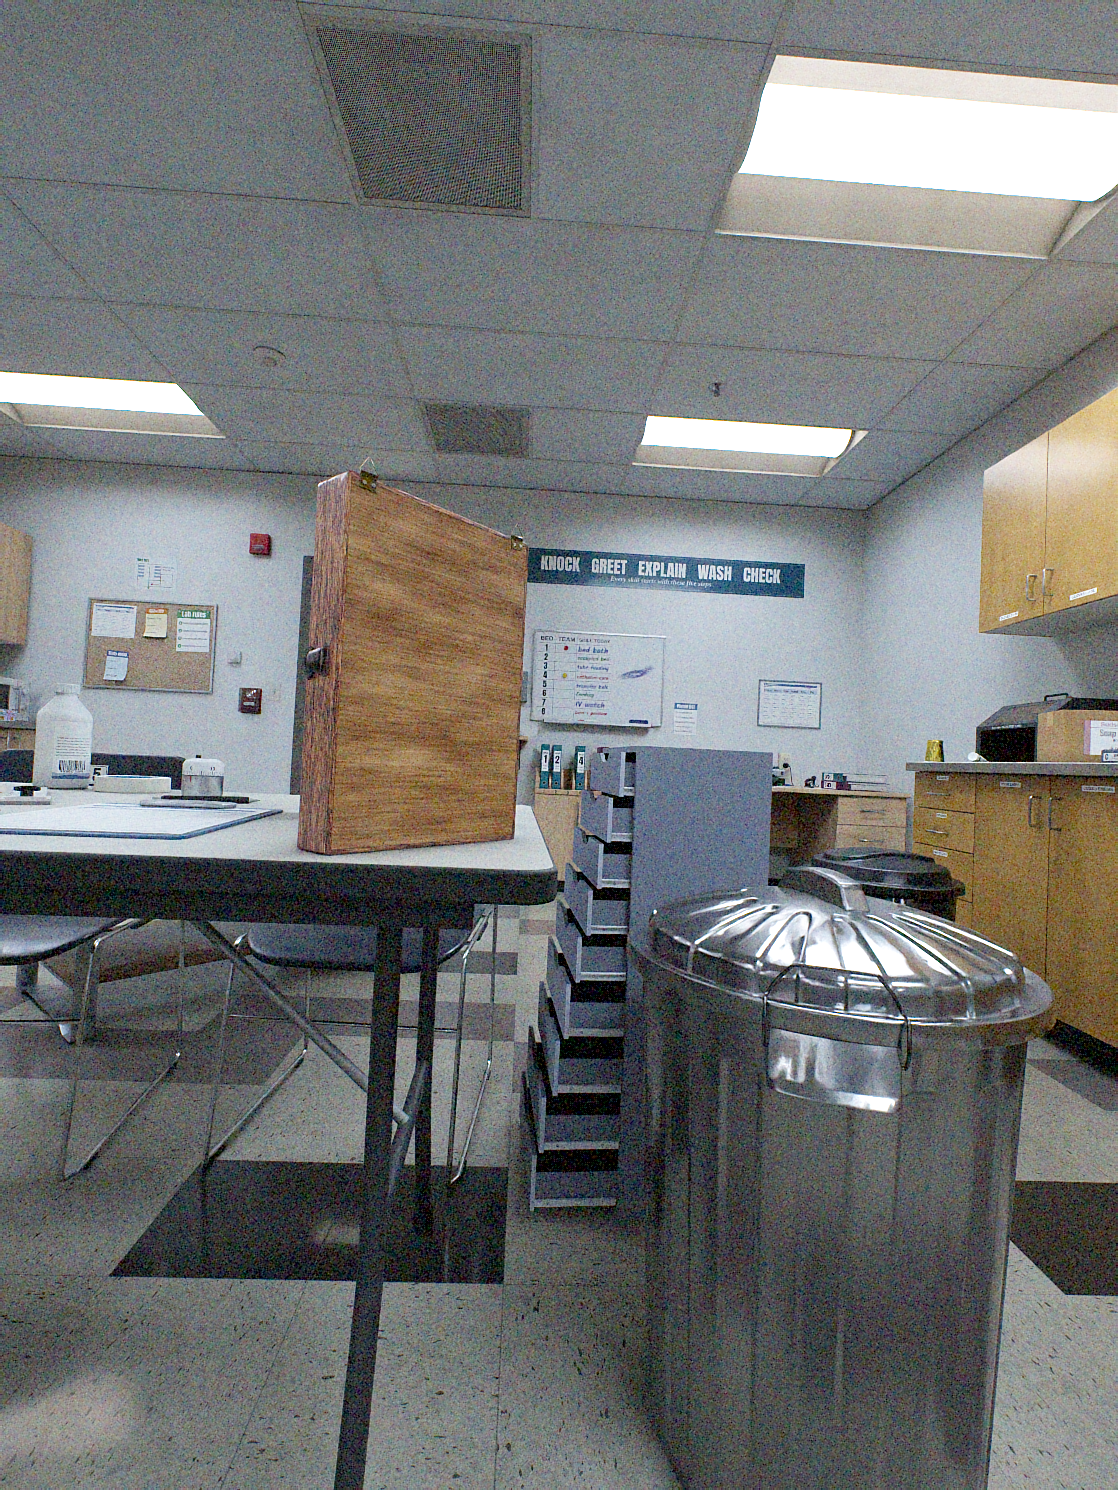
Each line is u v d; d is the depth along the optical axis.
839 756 4.641
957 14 1.628
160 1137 1.408
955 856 2.619
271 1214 1.192
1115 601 2.345
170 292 2.771
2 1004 2.063
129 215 2.375
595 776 1.513
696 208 2.229
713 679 4.621
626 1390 0.890
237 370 3.322
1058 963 2.096
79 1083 1.613
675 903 0.931
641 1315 1.012
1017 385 3.133
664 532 4.633
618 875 1.252
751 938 0.751
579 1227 1.197
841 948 0.721
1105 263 2.375
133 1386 0.862
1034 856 2.216
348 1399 0.636
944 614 3.740
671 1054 0.793
